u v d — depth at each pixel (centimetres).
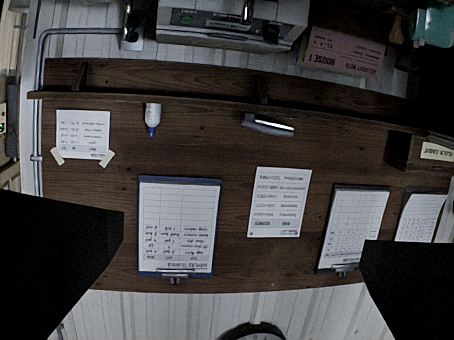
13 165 268.7
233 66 91.7
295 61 76.1
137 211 93.5
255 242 103.7
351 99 97.4
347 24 64.5
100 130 85.3
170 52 87.2
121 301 103.7
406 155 95.3
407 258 7.9
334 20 63.8
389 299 8.3
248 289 108.1
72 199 88.7
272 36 48.1
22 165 84.2
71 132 83.7
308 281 112.4
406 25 64.8
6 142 261.0
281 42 52.4
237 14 44.6
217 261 102.9
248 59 91.8
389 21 65.7
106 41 82.4
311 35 67.1
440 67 76.1
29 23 74.0
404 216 112.8
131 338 107.3
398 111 101.9
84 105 82.8
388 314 8.2
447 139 78.2
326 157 100.8
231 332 114.2
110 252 9.8
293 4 45.5
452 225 127.8
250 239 103.0
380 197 106.9
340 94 96.2
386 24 66.1
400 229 114.0
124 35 65.9
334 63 71.6
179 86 86.8
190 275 100.9
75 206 7.7
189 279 102.7
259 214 101.1
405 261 8.0
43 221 6.4
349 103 97.6
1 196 5.1
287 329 121.9
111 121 85.5
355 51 70.4
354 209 106.3
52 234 6.8
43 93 69.0
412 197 108.8
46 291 6.6
